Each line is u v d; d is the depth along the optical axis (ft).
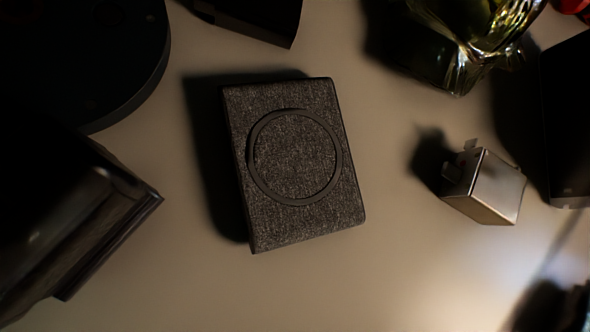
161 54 0.513
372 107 0.723
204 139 0.586
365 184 0.685
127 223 0.433
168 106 0.574
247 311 0.564
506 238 0.797
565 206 0.832
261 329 0.567
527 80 0.919
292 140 0.575
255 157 0.546
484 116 0.838
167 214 0.545
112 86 0.481
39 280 0.288
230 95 0.549
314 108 0.600
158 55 0.511
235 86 0.559
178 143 0.569
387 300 0.660
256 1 0.570
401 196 0.711
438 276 0.711
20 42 0.449
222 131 0.599
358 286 0.643
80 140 0.283
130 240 0.521
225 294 0.556
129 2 0.508
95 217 0.300
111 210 0.318
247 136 0.548
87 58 0.475
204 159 0.580
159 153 0.556
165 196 0.549
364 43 0.743
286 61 0.668
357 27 0.744
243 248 0.579
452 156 0.777
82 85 0.467
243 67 0.633
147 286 0.518
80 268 0.406
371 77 0.735
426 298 0.692
